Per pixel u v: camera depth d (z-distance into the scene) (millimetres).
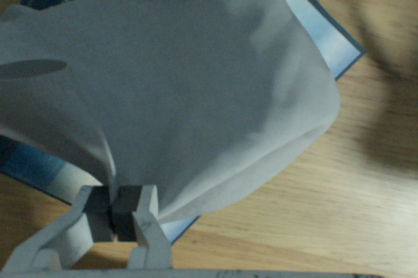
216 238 340
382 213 337
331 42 218
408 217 340
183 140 177
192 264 354
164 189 169
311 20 210
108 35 199
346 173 312
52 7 194
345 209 332
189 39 189
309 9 207
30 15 196
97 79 200
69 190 257
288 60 181
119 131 193
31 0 197
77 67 200
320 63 194
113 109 198
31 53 200
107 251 337
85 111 128
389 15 249
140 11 196
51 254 125
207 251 347
